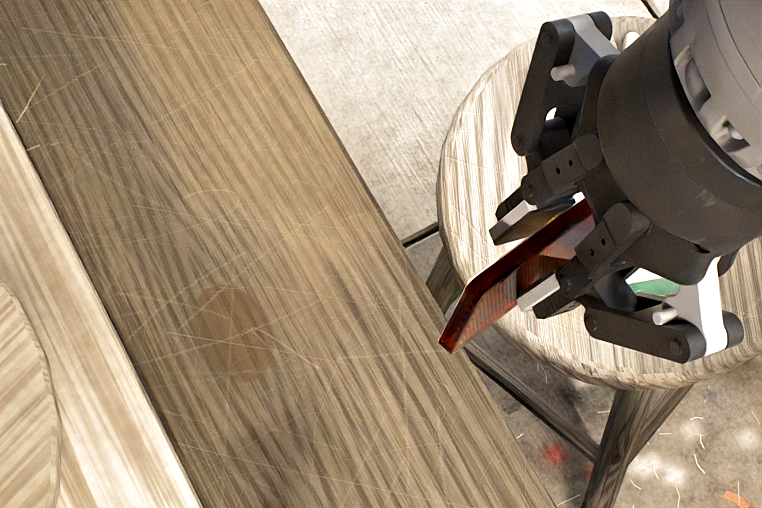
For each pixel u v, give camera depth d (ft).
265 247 2.268
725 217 1.347
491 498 2.116
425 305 2.228
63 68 2.390
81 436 2.100
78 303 2.175
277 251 2.265
